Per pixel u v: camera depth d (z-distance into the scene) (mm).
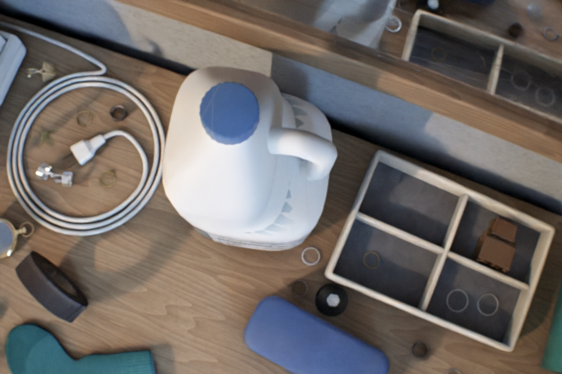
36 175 693
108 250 697
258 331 637
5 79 707
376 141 773
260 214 543
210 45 658
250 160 473
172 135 501
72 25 753
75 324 680
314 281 697
